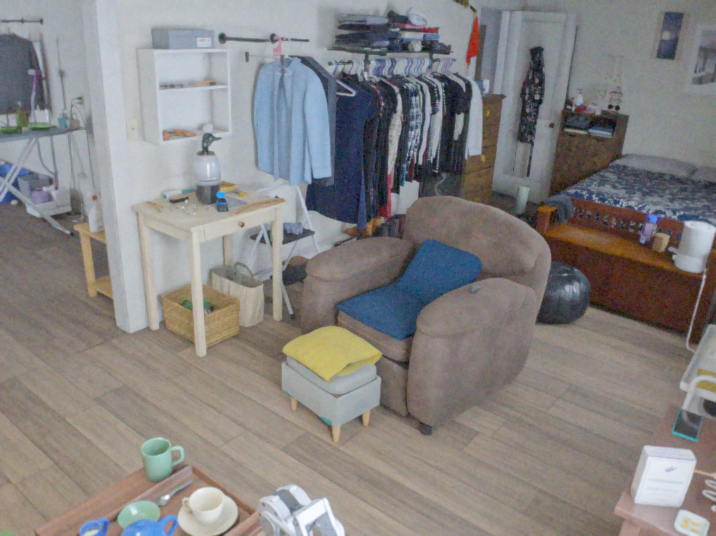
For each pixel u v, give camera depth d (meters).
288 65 3.613
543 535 2.278
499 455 2.709
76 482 2.420
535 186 6.586
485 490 2.497
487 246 3.029
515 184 6.775
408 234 3.541
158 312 3.715
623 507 1.477
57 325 3.629
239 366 3.307
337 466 2.598
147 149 3.354
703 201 4.693
